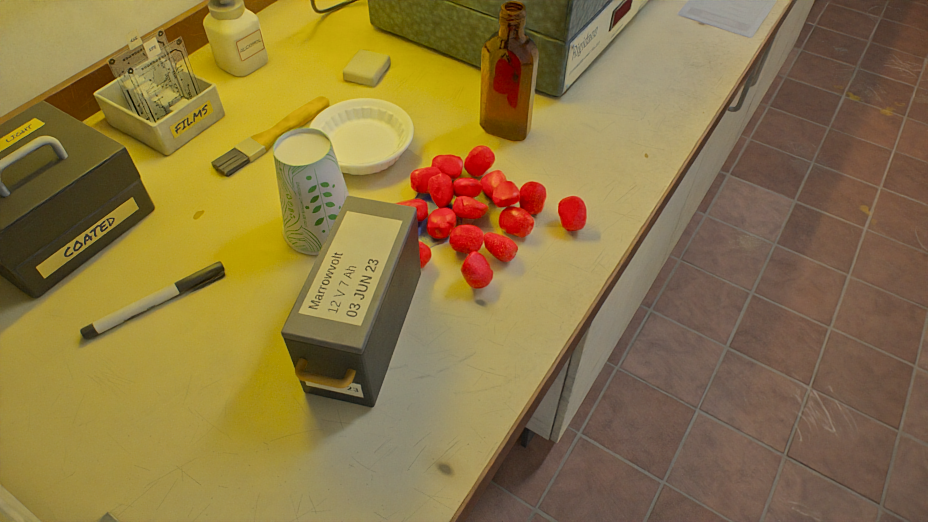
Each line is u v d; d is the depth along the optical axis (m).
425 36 0.869
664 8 0.966
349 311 0.502
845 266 1.821
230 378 0.573
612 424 1.517
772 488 1.428
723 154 1.771
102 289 0.632
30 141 0.635
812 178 2.045
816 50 2.487
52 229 0.605
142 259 0.656
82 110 0.782
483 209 0.673
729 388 1.578
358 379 0.519
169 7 0.837
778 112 2.250
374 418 0.551
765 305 1.735
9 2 0.678
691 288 1.768
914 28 2.591
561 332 0.607
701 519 1.383
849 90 2.332
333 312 0.501
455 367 0.582
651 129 0.791
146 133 0.740
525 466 1.451
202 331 0.603
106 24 0.776
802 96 2.306
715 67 0.874
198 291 0.632
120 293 0.630
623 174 0.741
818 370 1.613
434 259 0.660
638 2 0.917
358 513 0.501
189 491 0.510
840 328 1.692
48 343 0.594
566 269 0.654
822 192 2.006
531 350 0.594
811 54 2.470
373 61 0.847
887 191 2.010
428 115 0.804
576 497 1.410
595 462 1.460
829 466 1.458
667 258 1.833
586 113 0.810
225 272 0.647
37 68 0.731
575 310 0.622
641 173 0.743
